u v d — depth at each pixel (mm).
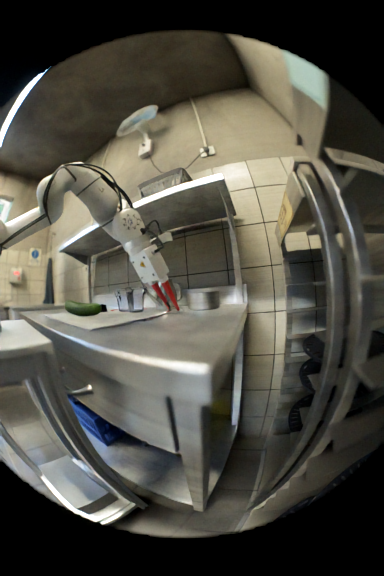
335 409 88
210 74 466
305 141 104
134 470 291
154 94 724
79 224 1296
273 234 621
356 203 217
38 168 1170
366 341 82
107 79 369
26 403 587
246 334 664
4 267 1113
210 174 748
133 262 431
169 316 438
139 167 980
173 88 667
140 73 406
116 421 196
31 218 284
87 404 237
